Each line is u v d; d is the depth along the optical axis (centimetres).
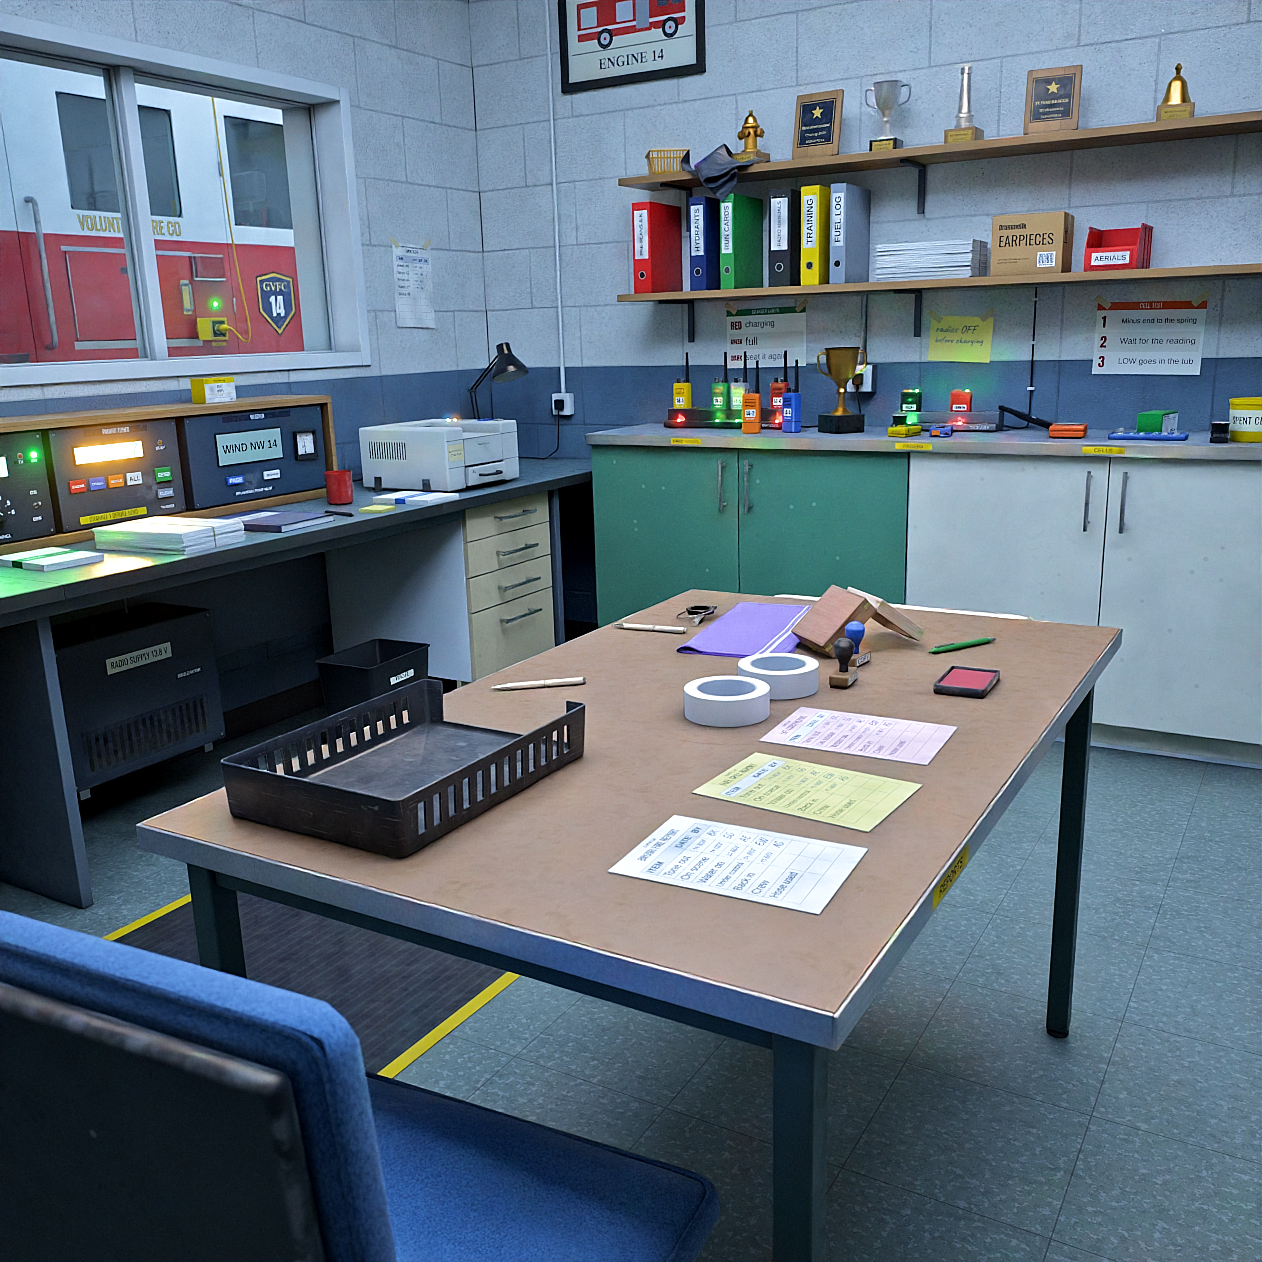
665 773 138.7
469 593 379.0
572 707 145.2
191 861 125.3
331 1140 64.2
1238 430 318.5
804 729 151.7
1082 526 336.5
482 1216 109.3
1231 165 335.1
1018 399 378.8
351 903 113.9
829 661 182.6
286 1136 61.4
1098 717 346.5
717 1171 181.1
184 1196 66.9
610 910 106.3
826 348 376.4
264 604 384.0
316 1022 62.7
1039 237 343.0
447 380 458.4
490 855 118.3
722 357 427.2
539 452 477.3
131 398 340.0
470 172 457.3
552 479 403.5
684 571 405.7
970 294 378.8
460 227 455.7
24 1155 73.8
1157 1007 220.3
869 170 385.9
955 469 350.9
